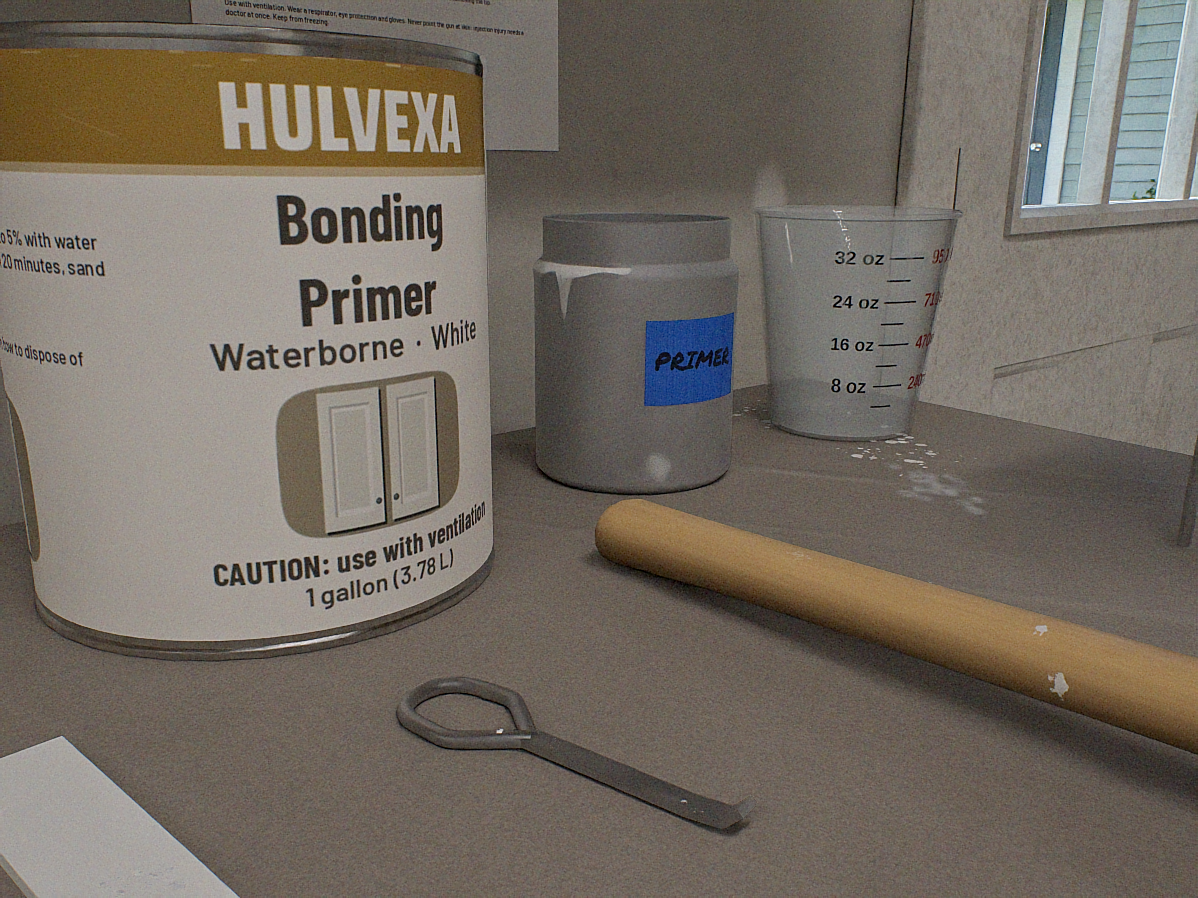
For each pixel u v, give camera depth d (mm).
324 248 316
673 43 691
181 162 298
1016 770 283
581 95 653
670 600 388
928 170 872
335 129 310
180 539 328
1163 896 236
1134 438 1281
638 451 500
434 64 333
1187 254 1262
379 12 558
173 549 329
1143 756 291
